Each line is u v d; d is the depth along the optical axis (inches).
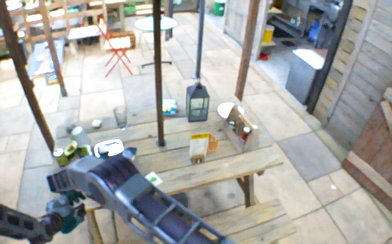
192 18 232.49
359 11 80.14
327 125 108.68
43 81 135.86
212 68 152.67
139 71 146.74
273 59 168.53
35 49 151.20
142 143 60.82
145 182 21.08
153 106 120.28
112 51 165.99
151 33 196.53
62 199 33.90
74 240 66.62
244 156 58.79
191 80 140.30
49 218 29.18
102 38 154.55
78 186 24.39
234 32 185.41
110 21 178.92
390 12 66.74
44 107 116.29
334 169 92.41
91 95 125.75
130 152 55.50
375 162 77.73
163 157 57.64
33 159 89.86
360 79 85.92
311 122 115.67
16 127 103.72
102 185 19.68
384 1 67.15
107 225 71.89
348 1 82.31
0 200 73.39
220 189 84.97
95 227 51.88
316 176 89.71
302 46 194.02
